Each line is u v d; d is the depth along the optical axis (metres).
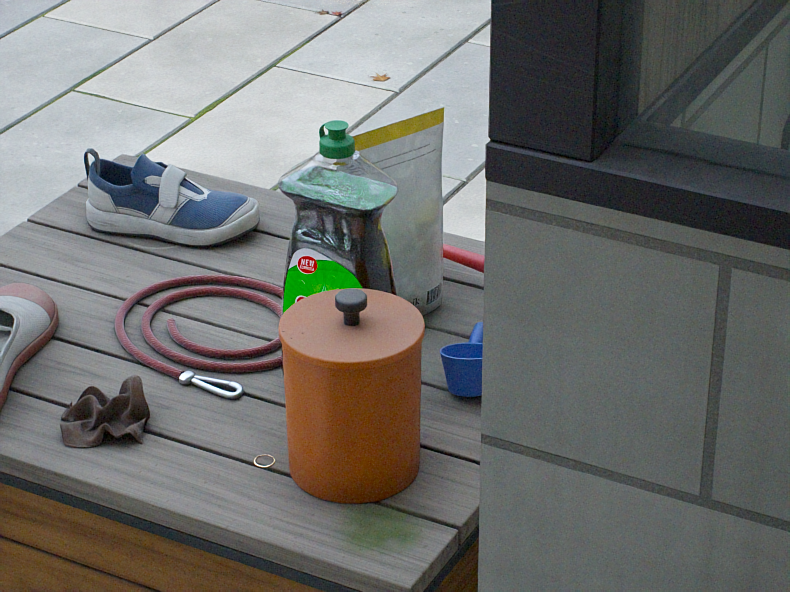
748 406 1.377
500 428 1.491
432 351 1.932
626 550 1.486
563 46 1.318
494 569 1.559
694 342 1.374
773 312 1.333
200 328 1.971
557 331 1.426
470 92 4.019
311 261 1.792
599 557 1.502
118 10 4.411
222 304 2.012
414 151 1.907
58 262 2.090
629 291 1.381
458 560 1.694
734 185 1.319
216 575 1.759
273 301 2.000
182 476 1.750
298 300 1.819
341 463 1.690
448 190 3.635
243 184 2.248
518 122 1.362
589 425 1.450
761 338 1.347
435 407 1.845
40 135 3.846
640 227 1.353
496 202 1.400
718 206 1.312
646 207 1.339
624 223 1.358
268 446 1.790
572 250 1.388
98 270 2.075
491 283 1.435
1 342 1.927
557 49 1.321
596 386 1.431
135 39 4.266
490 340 1.458
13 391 1.881
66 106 3.964
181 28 4.317
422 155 1.913
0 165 3.732
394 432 1.689
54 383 1.884
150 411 1.841
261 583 1.736
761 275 1.325
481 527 1.545
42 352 1.933
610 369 1.418
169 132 3.859
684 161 1.351
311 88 4.040
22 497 1.838
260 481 1.743
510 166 1.376
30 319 1.925
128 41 4.256
